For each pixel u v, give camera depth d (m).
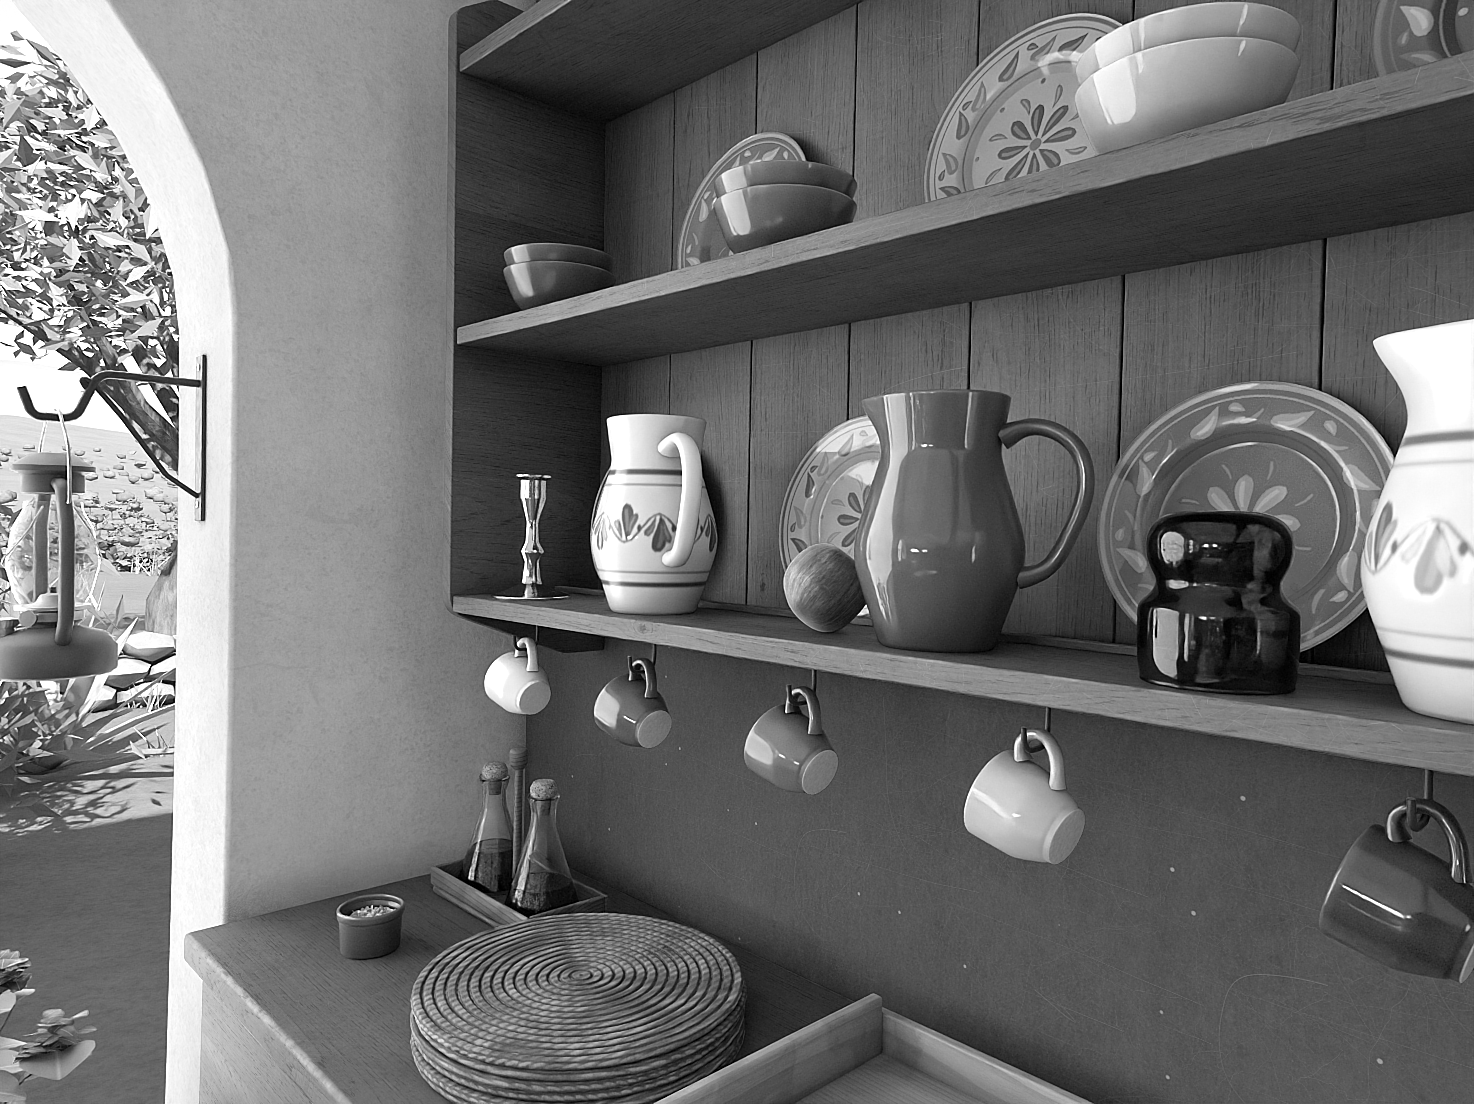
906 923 0.963
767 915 1.100
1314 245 0.698
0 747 3.632
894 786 0.974
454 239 1.164
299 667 1.242
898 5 0.959
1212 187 0.593
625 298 0.931
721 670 1.156
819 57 1.031
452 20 1.165
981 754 0.903
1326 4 0.695
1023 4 0.862
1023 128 0.845
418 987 0.904
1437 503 0.485
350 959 1.076
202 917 1.248
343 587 1.276
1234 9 0.567
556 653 1.405
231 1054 1.062
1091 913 0.828
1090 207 0.631
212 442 1.235
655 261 1.225
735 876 1.137
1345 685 0.603
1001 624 0.730
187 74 1.146
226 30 1.172
